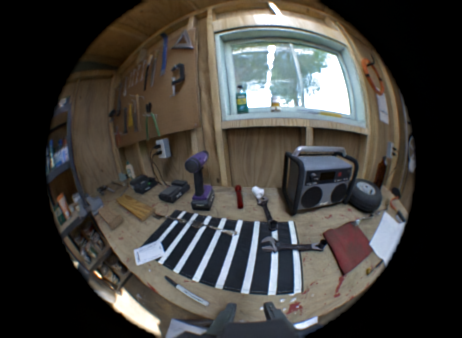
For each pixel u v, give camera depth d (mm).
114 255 475
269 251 250
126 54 492
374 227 130
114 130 797
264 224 361
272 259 227
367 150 349
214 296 140
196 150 633
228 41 449
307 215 353
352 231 190
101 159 744
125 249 214
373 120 279
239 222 386
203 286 166
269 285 156
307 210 378
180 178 851
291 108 527
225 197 552
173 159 810
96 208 346
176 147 768
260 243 288
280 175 650
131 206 442
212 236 331
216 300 129
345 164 301
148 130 652
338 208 325
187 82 489
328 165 318
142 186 617
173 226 370
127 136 744
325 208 355
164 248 268
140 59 516
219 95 521
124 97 628
